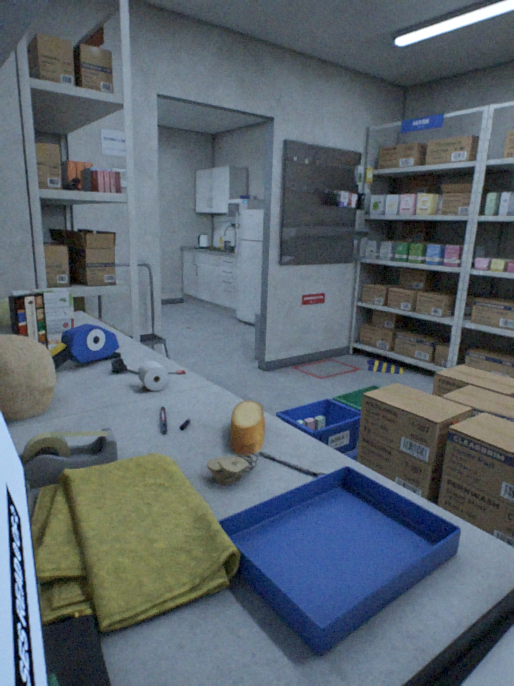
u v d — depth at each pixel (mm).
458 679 414
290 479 737
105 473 665
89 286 2101
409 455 1987
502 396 2167
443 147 3740
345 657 436
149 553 521
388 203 4209
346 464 788
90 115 2198
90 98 1884
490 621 455
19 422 908
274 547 575
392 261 4218
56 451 702
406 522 632
